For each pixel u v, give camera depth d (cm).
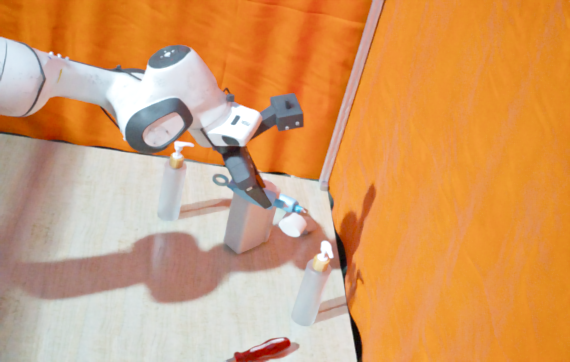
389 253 140.3
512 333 87.6
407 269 127.4
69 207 164.5
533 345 82.8
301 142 188.6
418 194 129.5
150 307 145.1
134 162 184.0
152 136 116.8
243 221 158.0
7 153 175.7
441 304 110.6
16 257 148.1
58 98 178.1
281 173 354.8
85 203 166.8
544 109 89.1
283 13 168.6
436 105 125.3
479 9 113.3
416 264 123.9
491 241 98.9
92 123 182.1
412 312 124.3
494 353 91.0
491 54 106.0
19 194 164.3
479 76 109.3
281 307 153.1
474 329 99.2
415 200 130.6
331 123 185.5
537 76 91.2
